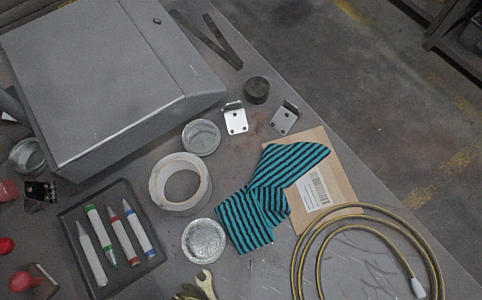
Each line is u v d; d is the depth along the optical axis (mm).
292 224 511
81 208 533
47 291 471
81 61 533
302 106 606
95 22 568
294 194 531
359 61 1724
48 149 490
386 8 1875
